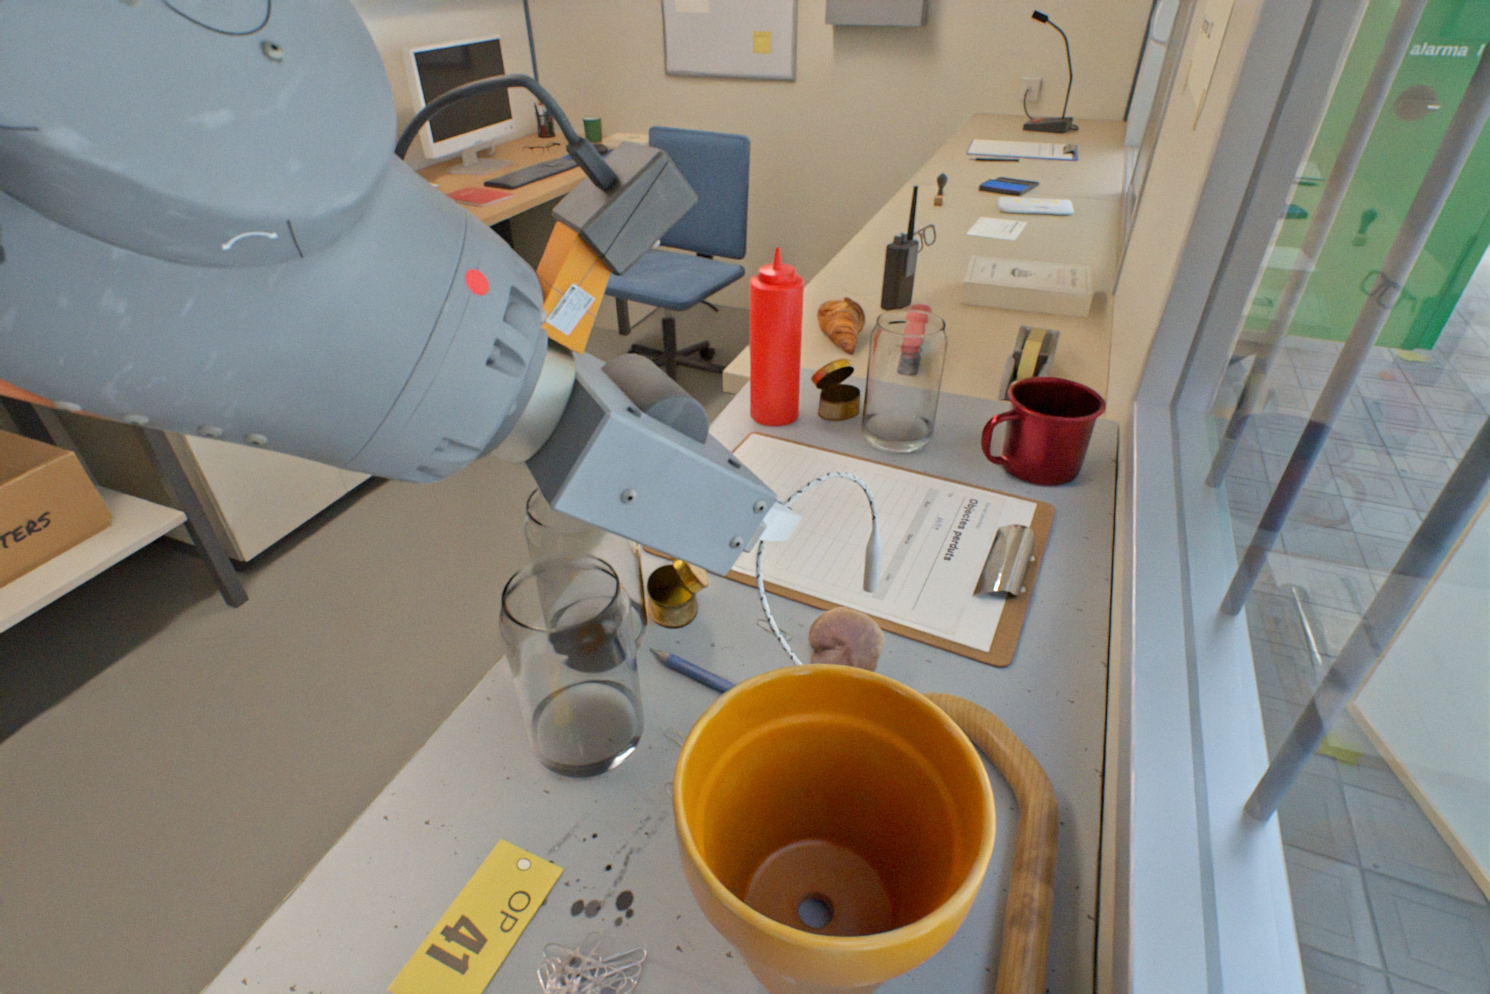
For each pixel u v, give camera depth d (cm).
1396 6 64.9
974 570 65.2
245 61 17.1
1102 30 265.6
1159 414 71.5
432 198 25.1
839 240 340.4
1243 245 63.7
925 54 289.7
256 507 211.1
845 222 335.1
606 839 46.3
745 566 65.9
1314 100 57.1
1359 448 269.5
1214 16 86.4
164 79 15.9
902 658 57.9
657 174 27.5
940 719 37.5
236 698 181.9
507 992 39.5
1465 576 148.3
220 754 169.2
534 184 281.3
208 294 19.2
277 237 18.6
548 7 334.4
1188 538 56.5
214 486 198.6
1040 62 277.3
